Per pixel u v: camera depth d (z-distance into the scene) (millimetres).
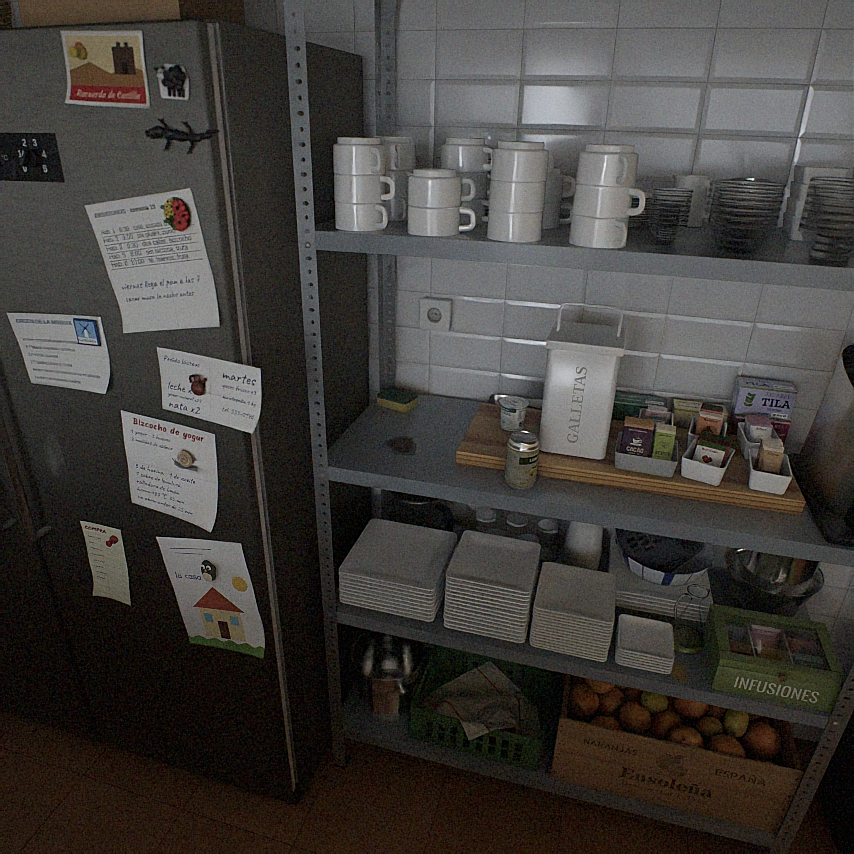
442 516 1876
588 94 1421
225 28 970
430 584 1544
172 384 1189
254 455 1250
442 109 1519
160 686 1605
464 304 1705
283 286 1264
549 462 1396
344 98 1409
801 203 1189
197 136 963
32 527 1412
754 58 1308
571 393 1361
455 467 1438
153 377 1196
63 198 1089
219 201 1021
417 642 1863
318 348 1312
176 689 1591
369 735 1785
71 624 1603
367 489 1939
